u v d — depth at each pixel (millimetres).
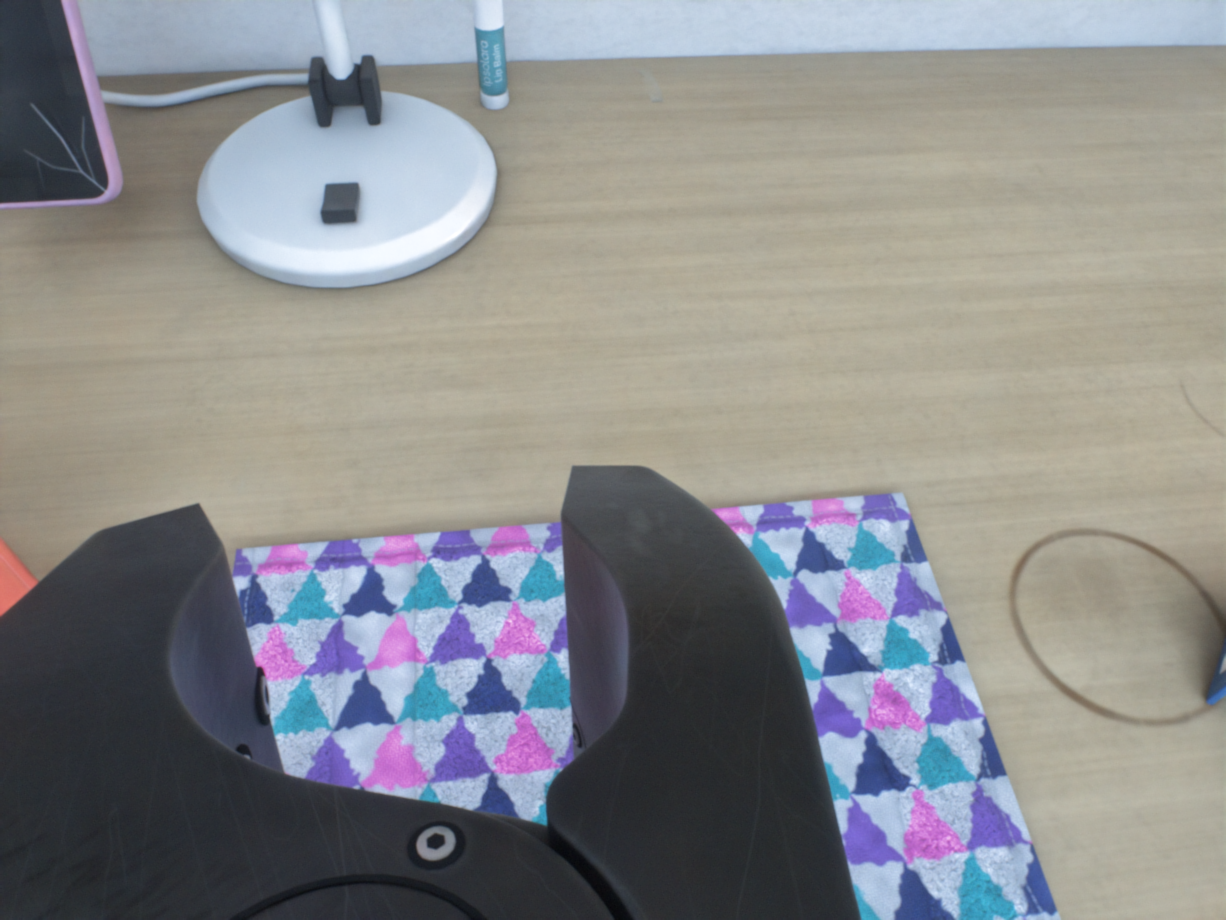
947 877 282
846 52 579
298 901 68
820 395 405
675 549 113
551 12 546
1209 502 378
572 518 124
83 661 94
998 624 340
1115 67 582
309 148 465
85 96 371
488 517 360
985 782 300
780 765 79
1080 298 450
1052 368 420
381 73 544
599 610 116
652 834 73
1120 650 336
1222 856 293
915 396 407
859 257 461
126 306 421
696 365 413
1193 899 285
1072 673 330
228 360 403
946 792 298
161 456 371
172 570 114
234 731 118
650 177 494
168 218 459
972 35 591
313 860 71
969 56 583
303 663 316
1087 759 311
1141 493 379
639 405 397
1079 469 386
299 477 368
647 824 74
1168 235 482
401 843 73
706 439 387
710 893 69
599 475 142
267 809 76
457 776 295
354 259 422
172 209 463
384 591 333
